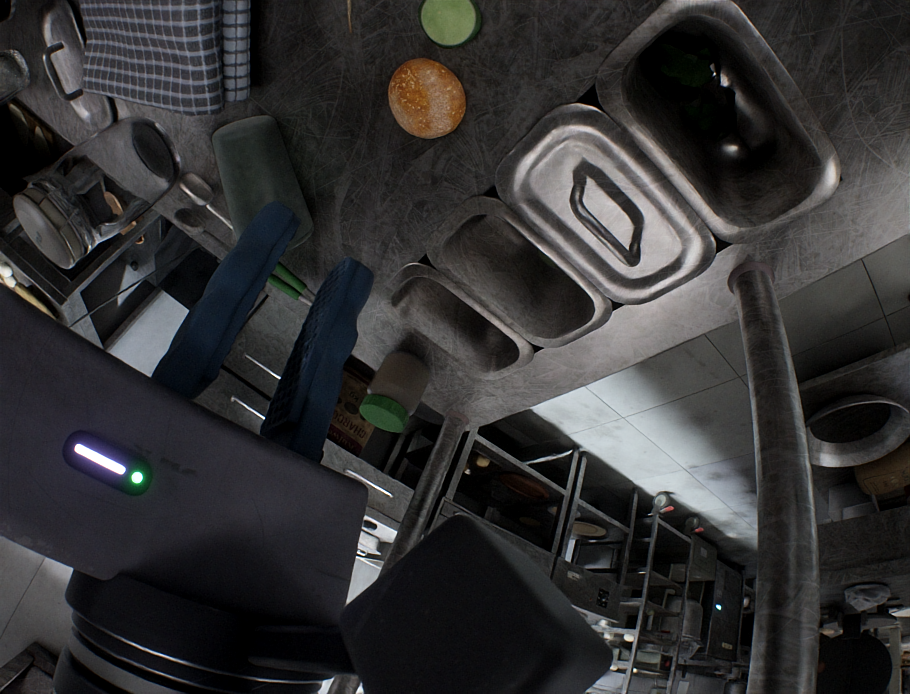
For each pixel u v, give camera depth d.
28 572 1.123
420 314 0.492
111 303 1.774
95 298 1.729
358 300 0.149
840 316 1.082
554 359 0.448
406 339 0.513
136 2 0.198
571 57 0.225
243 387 1.393
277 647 0.057
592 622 2.650
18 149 1.460
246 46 0.262
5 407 0.052
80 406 0.064
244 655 0.059
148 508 0.067
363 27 0.248
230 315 0.107
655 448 2.000
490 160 0.302
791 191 0.238
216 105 0.269
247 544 0.080
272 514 0.087
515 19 0.218
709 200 0.261
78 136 0.422
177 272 1.754
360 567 2.005
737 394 1.520
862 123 0.175
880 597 0.624
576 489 2.089
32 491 0.052
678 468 2.072
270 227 0.128
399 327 0.499
